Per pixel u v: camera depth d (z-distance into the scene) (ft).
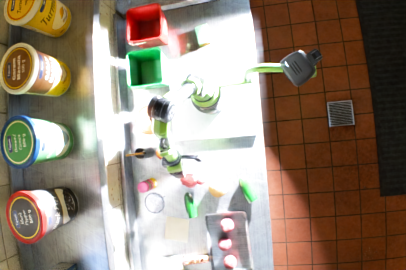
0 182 1.903
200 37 3.820
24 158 1.606
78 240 1.971
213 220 3.775
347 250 6.010
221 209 3.769
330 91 6.249
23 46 1.647
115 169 3.709
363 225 5.957
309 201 6.262
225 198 3.762
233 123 3.719
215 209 3.788
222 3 3.876
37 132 1.605
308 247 6.217
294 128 6.403
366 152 6.016
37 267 2.063
